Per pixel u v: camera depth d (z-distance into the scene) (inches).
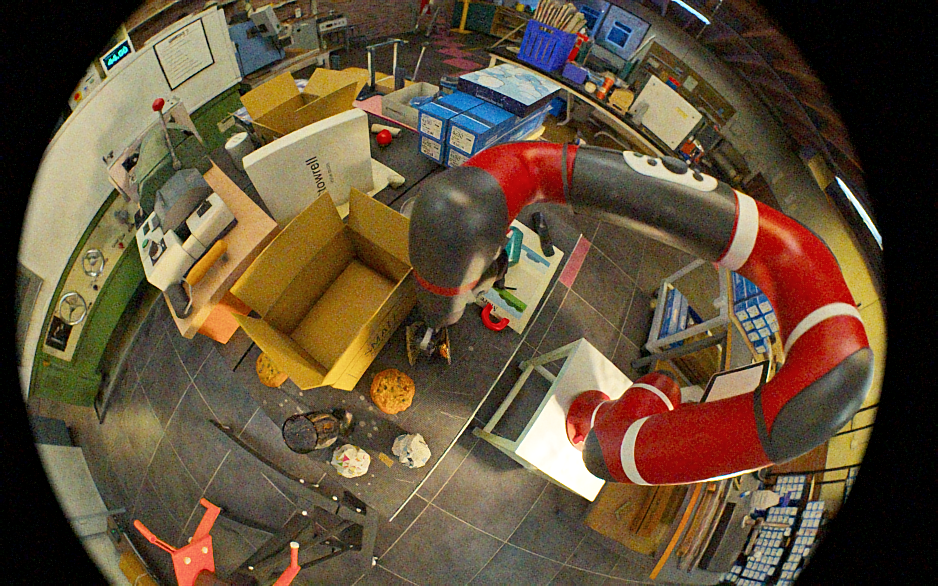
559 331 58.15
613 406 16.80
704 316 70.49
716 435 5.52
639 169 7.37
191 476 32.40
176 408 37.00
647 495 37.23
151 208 13.13
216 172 17.70
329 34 95.00
